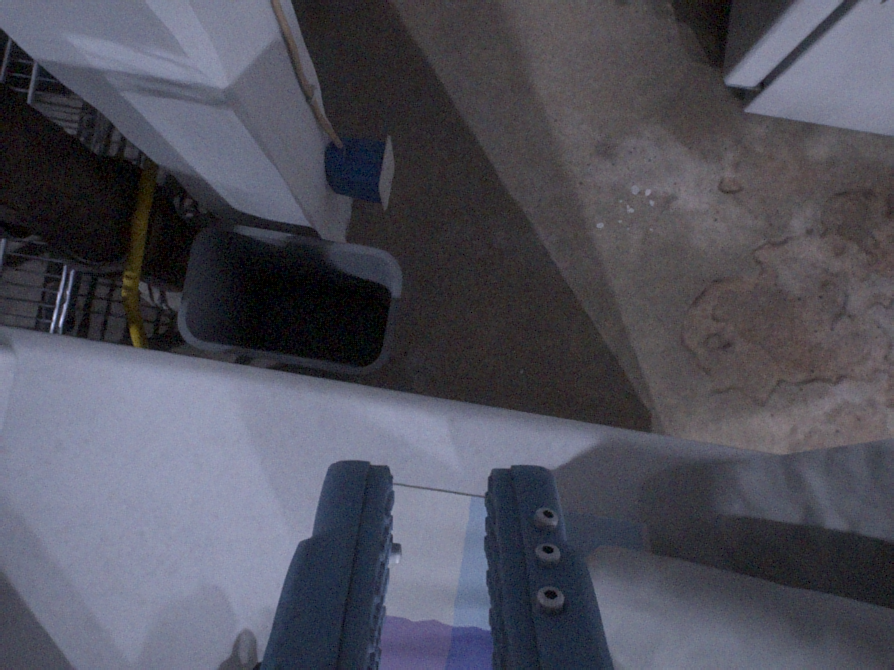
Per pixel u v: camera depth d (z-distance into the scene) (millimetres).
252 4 558
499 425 302
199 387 301
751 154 1258
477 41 1270
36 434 299
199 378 302
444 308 1227
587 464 300
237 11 528
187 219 1219
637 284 1235
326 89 1259
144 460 298
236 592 294
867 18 934
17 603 292
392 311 914
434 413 302
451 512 297
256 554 295
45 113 1249
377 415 301
